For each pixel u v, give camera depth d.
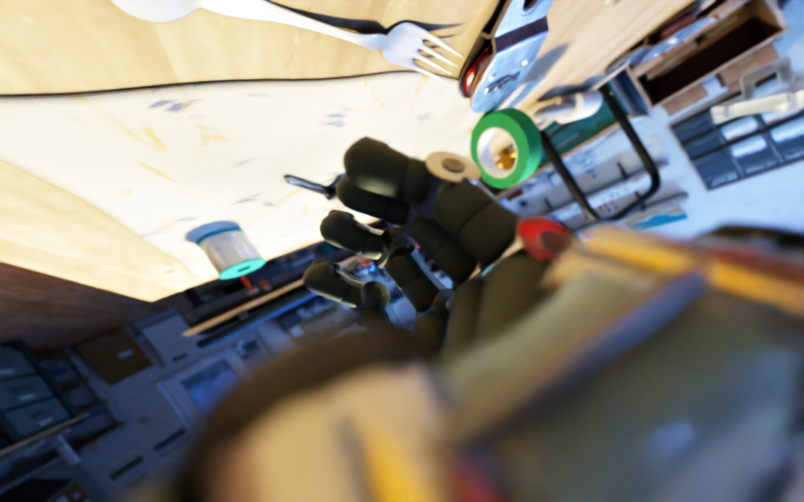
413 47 0.169
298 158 0.224
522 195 2.388
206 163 0.176
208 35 0.108
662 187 1.850
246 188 0.228
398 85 0.199
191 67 0.117
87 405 2.612
